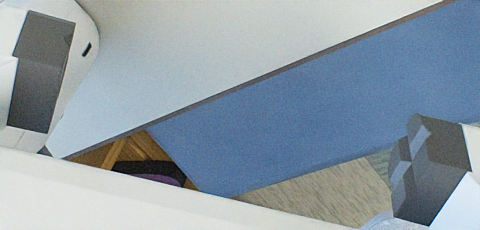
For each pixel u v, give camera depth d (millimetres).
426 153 179
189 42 394
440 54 696
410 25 685
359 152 791
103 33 404
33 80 166
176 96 419
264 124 798
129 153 1518
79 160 1380
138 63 411
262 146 818
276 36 379
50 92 168
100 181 135
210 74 404
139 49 405
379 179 1486
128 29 399
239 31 382
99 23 401
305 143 801
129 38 402
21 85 167
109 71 420
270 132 803
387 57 712
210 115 809
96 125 448
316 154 806
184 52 399
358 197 1529
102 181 135
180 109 425
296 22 371
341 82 742
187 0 379
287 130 796
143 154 1519
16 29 168
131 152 1515
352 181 1507
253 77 398
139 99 427
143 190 136
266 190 1580
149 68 411
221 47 391
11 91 167
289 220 141
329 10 362
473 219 178
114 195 133
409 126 192
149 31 396
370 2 355
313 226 142
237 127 810
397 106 743
